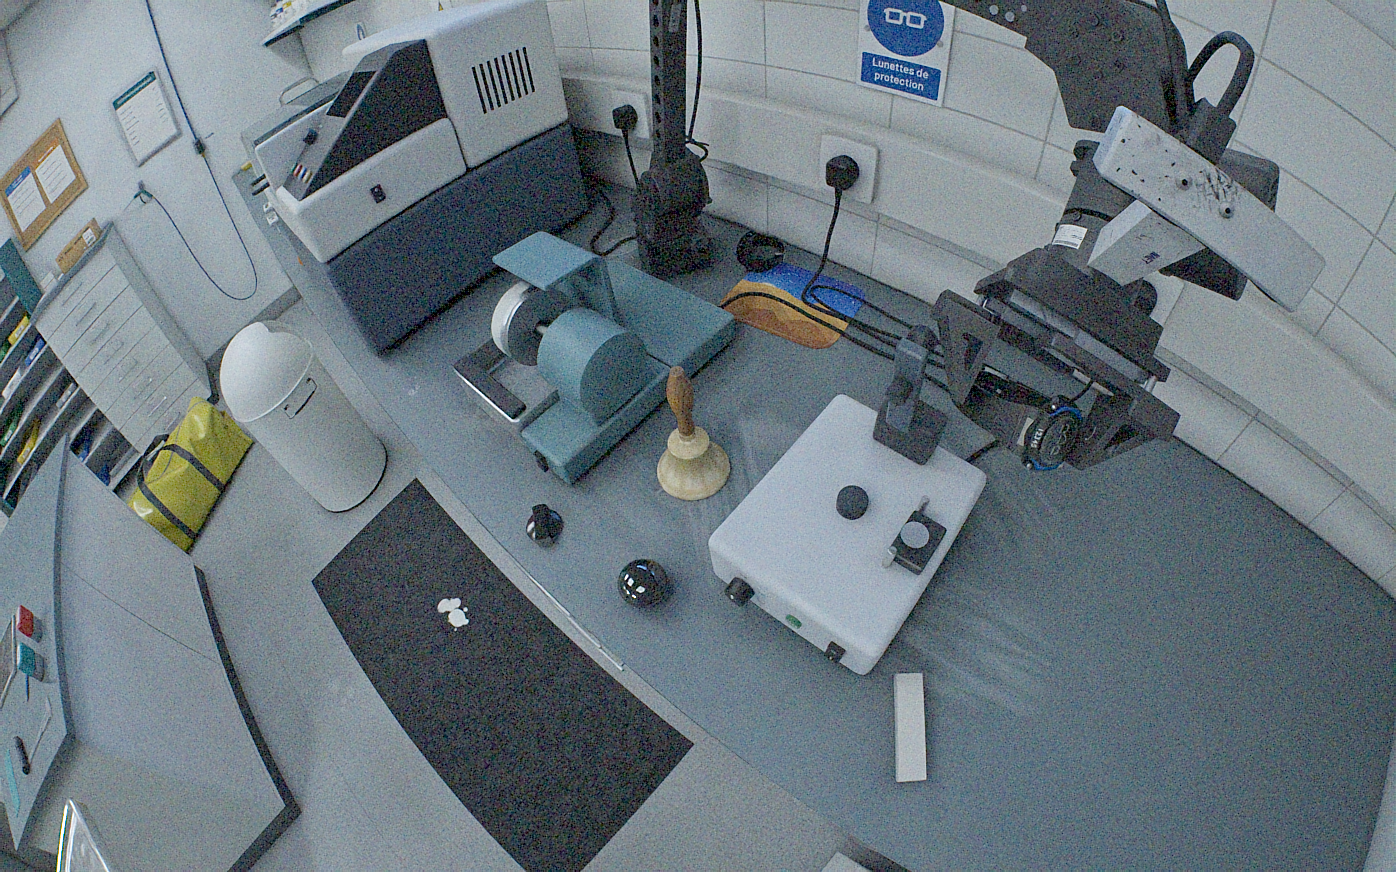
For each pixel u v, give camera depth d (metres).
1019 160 0.547
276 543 1.544
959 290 0.734
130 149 1.199
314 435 1.389
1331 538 0.475
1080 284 0.231
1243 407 0.513
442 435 0.664
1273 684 0.392
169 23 1.021
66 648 0.465
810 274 0.832
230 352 1.135
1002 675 0.458
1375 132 0.212
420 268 0.740
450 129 0.657
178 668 0.899
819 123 0.647
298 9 1.186
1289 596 0.452
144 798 0.500
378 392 0.721
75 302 1.078
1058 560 0.526
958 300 0.282
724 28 0.660
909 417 0.453
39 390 1.063
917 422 0.478
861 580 0.442
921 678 0.452
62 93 0.659
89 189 1.078
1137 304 0.488
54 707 0.337
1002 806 0.381
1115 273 0.223
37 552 0.536
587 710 1.253
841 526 0.474
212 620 1.294
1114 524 0.546
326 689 1.238
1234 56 0.293
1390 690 0.321
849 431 0.537
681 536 0.568
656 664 0.485
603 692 1.283
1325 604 0.431
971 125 0.557
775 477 0.508
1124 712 0.416
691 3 0.655
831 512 0.483
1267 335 0.413
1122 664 0.447
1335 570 0.456
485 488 0.611
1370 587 0.423
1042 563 0.526
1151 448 0.608
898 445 0.508
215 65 1.395
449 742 1.178
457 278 0.807
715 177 0.888
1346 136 0.244
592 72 0.868
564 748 1.189
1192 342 0.492
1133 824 0.344
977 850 0.359
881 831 0.381
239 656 1.262
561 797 1.110
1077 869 0.329
